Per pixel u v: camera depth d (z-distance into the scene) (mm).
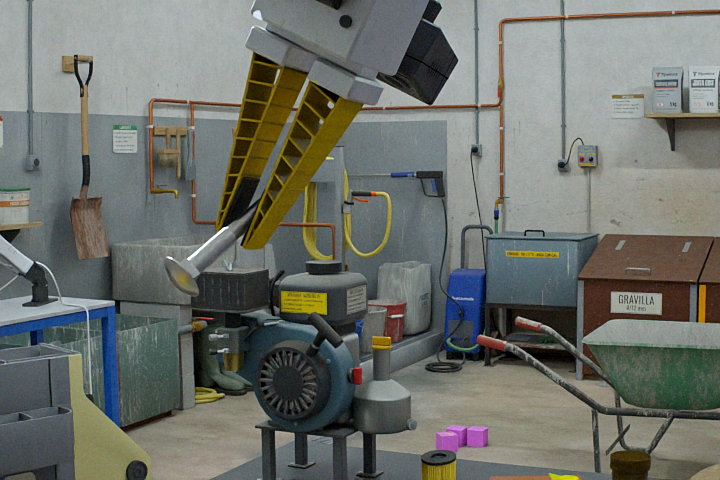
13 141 5115
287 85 550
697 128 6616
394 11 522
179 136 6258
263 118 546
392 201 7568
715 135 6570
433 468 2206
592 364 4765
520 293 6695
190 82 6455
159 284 5644
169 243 6223
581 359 4789
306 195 6165
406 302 7013
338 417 2184
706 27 6539
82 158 5434
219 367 6206
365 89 530
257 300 2168
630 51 6765
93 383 4915
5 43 5039
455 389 6146
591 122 6915
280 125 564
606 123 6872
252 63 547
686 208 6685
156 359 5353
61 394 1472
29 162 5187
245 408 5709
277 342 2184
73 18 5479
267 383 2175
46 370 1457
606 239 6805
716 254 6307
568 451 4779
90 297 5674
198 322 5713
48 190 5355
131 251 5710
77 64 5356
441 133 7370
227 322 2184
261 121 547
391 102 7521
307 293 2179
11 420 1411
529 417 5441
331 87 524
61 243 5456
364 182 7652
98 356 4946
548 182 7072
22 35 5143
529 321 4920
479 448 4868
